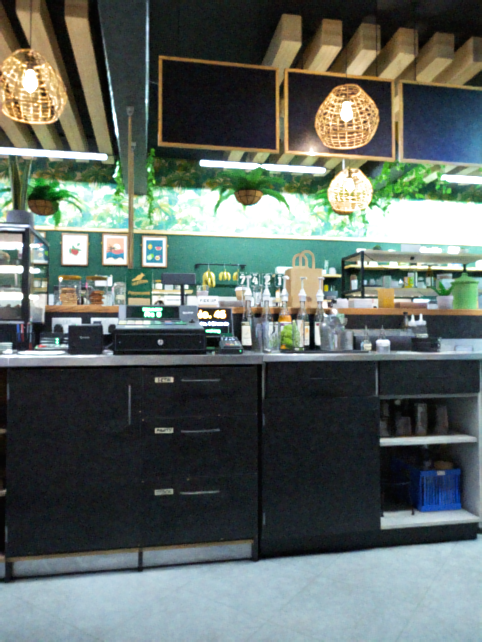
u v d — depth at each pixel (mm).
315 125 3037
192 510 2117
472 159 3551
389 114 3445
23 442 2004
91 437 2052
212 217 6608
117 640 1618
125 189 6218
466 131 3549
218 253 6608
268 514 2175
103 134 4954
